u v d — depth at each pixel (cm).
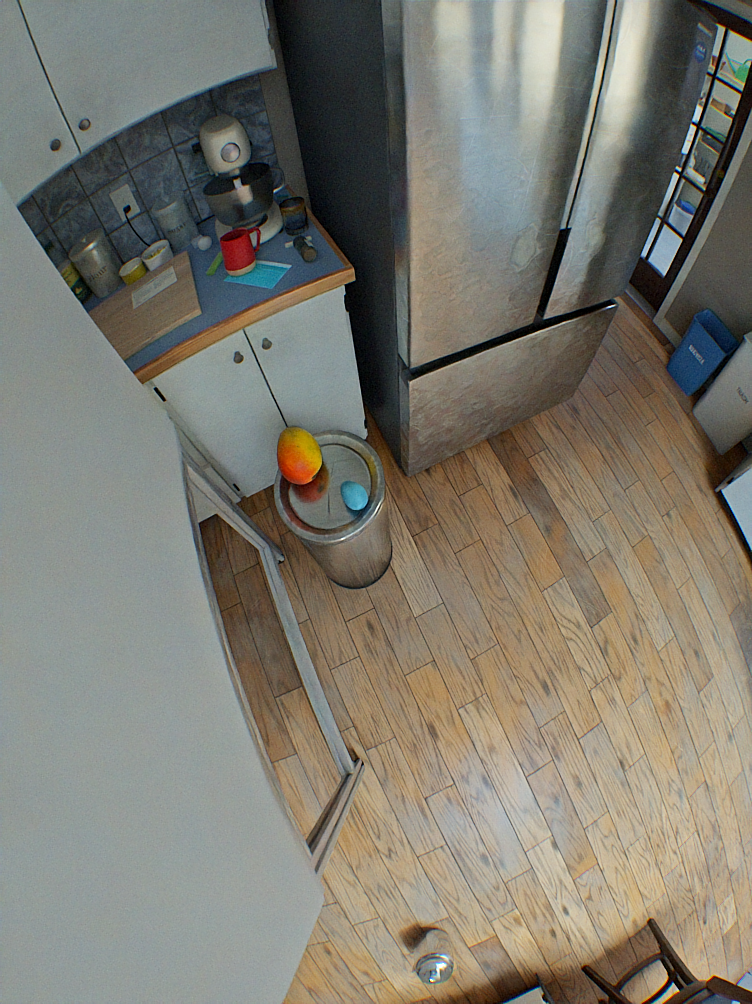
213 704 46.0
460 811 114.2
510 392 131.8
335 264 86.6
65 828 14.1
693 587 136.0
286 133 92.5
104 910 12.1
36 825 12.0
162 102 49.5
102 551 35.3
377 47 34.8
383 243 74.5
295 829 50.6
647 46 28.8
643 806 103.8
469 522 155.7
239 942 20.9
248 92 73.9
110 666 29.1
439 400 115.8
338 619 144.7
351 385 127.3
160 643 40.2
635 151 54.4
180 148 79.6
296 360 106.4
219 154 66.8
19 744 14.5
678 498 152.2
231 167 71.5
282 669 138.5
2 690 15.2
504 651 135.9
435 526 156.1
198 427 108.3
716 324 146.8
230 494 145.9
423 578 148.6
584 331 117.7
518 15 26.7
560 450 165.3
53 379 33.0
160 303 85.5
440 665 136.0
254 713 132.3
